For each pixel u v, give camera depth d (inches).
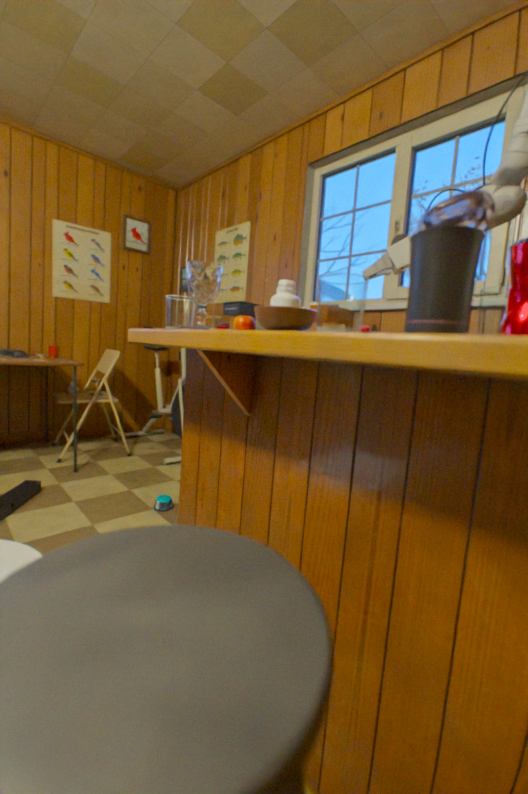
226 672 10.05
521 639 18.24
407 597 22.67
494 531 19.10
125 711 8.80
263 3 61.22
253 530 33.60
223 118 93.05
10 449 106.10
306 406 28.75
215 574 14.40
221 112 90.72
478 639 19.70
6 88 87.79
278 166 97.61
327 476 27.26
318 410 27.86
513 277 24.52
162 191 133.72
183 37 69.34
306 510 28.83
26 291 108.88
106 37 70.68
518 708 18.32
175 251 139.04
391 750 23.51
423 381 21.86
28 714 8.52
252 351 23.28
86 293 120.12
